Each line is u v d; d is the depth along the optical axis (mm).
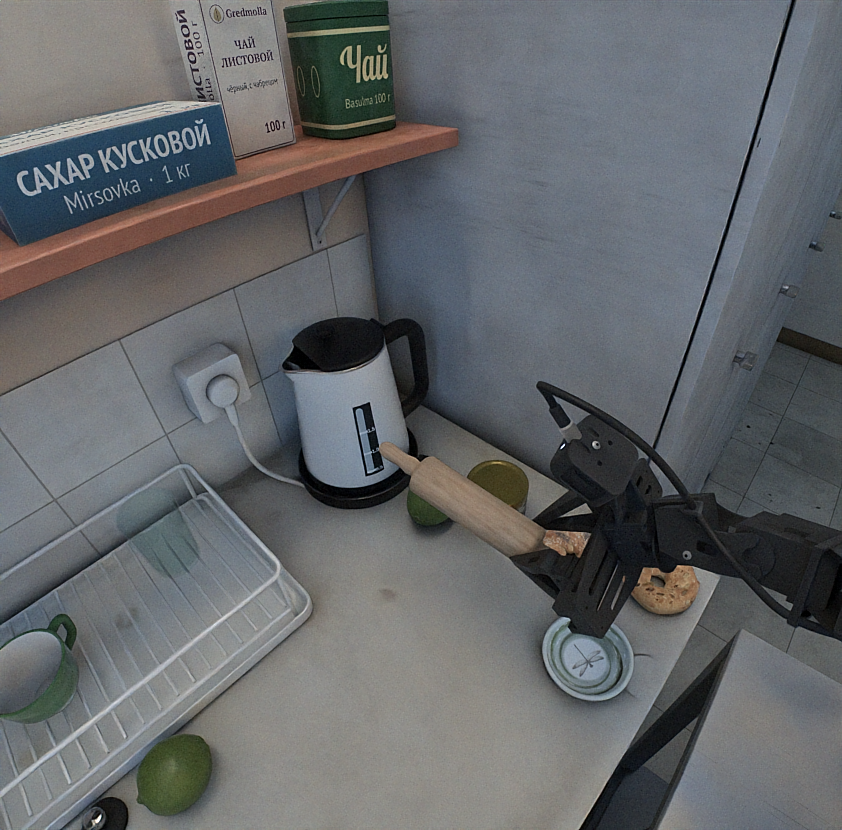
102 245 306
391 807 416
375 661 522
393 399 643
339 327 616
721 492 1756
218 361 584
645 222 442
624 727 459
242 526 545
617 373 552
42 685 460
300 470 710
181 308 564
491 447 765
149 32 413
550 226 515
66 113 396
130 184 334
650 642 523
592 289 519
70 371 494
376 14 429
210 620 556
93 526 588
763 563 273
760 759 471
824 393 2166
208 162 371
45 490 523
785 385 2220
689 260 432
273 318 666
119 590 586
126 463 589
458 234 610
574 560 369
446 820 408
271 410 735
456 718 475
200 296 576
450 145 503
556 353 600
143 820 405
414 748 455
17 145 291
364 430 619
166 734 452
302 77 462
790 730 489
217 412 614
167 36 426
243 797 422
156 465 624
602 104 411
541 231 526
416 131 494
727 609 1414
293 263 651
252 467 749
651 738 815
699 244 418
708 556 297
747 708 510
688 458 778
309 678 509
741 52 323
